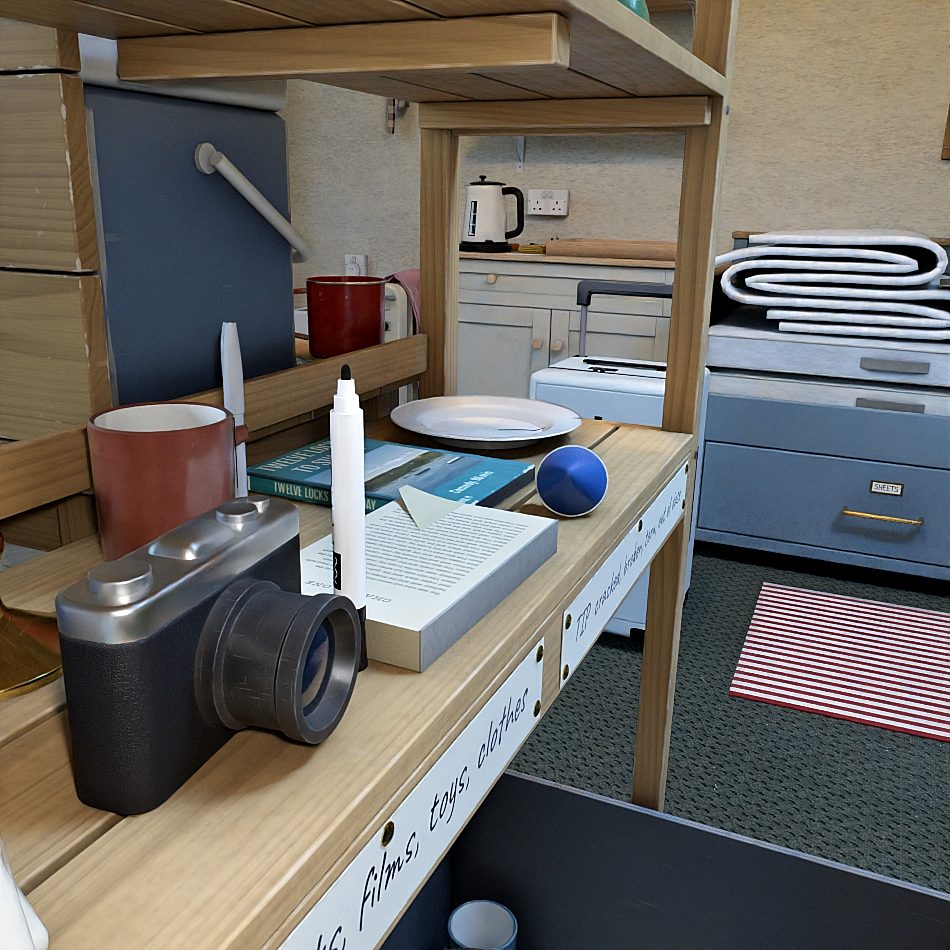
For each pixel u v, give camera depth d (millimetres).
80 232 565
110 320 629
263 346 788
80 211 562
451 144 933
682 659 1928
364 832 354
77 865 309
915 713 1733
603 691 1796
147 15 483
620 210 3229
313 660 361
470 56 470
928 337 2212
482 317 3050
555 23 449
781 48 2897
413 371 968
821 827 1418
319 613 351
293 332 826
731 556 2492
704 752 1605
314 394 803
